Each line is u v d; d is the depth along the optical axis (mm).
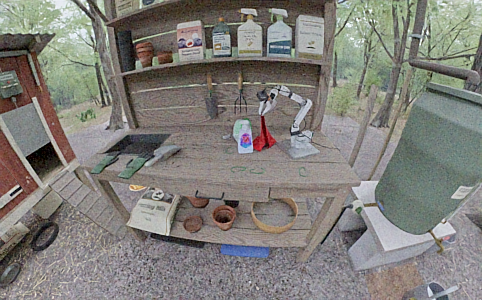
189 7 712
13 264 646
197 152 818
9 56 520
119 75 814
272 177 636
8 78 536
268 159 747
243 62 878
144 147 961
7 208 592
